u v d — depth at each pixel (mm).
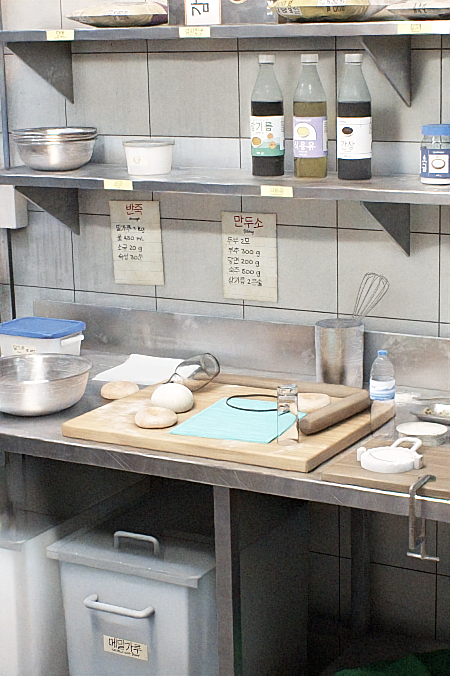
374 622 3385
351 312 3244
